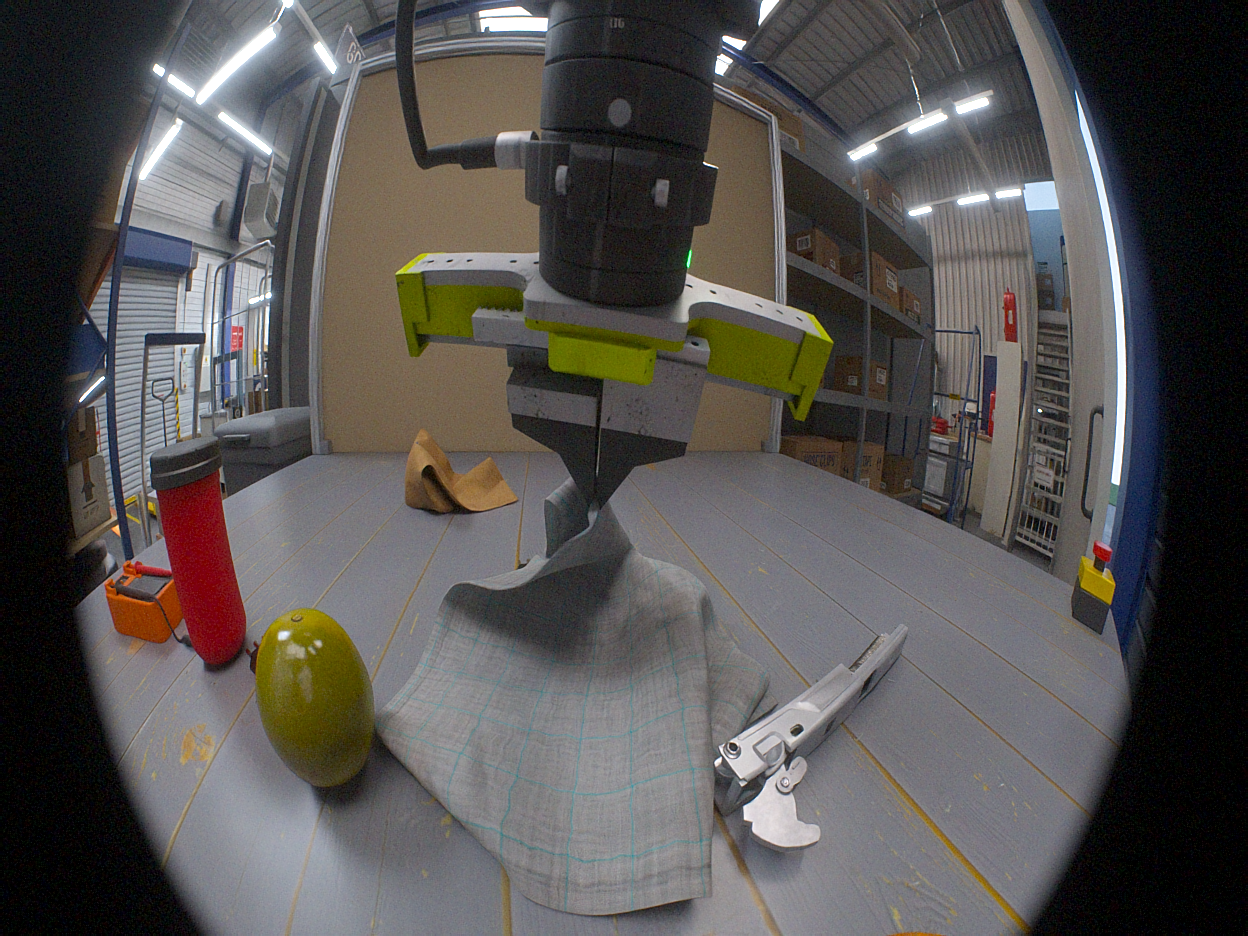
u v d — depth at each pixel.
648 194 0.068
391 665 0.170
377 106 0.528
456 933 0.054
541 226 0.095
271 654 0.070
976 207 2.945
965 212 3.264
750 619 0.251
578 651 0.212
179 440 1.387
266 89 1.926
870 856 0.066
